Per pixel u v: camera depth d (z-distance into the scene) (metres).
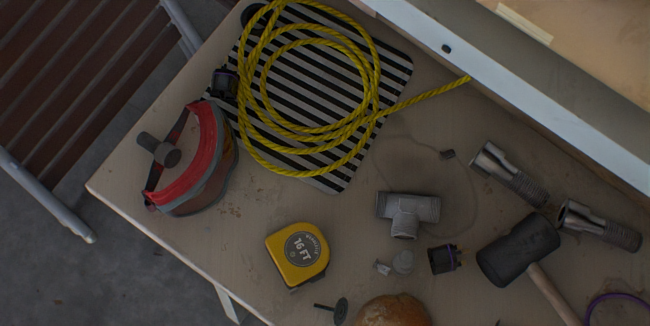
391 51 1.564
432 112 1.545
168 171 1.512
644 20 1.010
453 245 1.456
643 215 1.511
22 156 2.008
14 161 1.956
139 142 1.507
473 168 1.496
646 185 1.124
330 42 1.557
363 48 1.565
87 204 2.289
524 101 1.143
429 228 1.499
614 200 1.516
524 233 1.444
